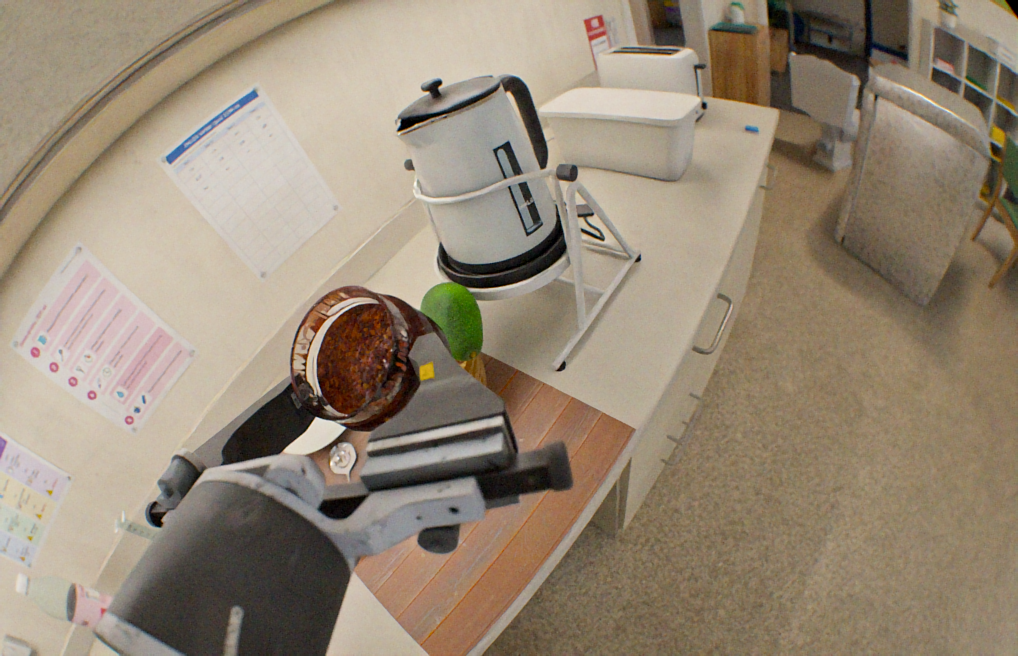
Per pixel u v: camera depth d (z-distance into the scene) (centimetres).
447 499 8.9
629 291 51.0
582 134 66.1
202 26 19.7
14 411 32.6
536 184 38.9
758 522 94.8
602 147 65.8
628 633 93.1
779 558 85.7
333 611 8.2
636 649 89.3
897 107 56.0
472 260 44.3
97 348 42.9
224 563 6.5
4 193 12.6
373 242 73.0
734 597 85.9
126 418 50.2
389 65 57.9
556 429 43.5
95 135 23.4
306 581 7.6
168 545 6.4
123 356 46.9
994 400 55.2
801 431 102.6
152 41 15.5
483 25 65.5
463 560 38.6
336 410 18.8
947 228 61.9
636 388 42.8
